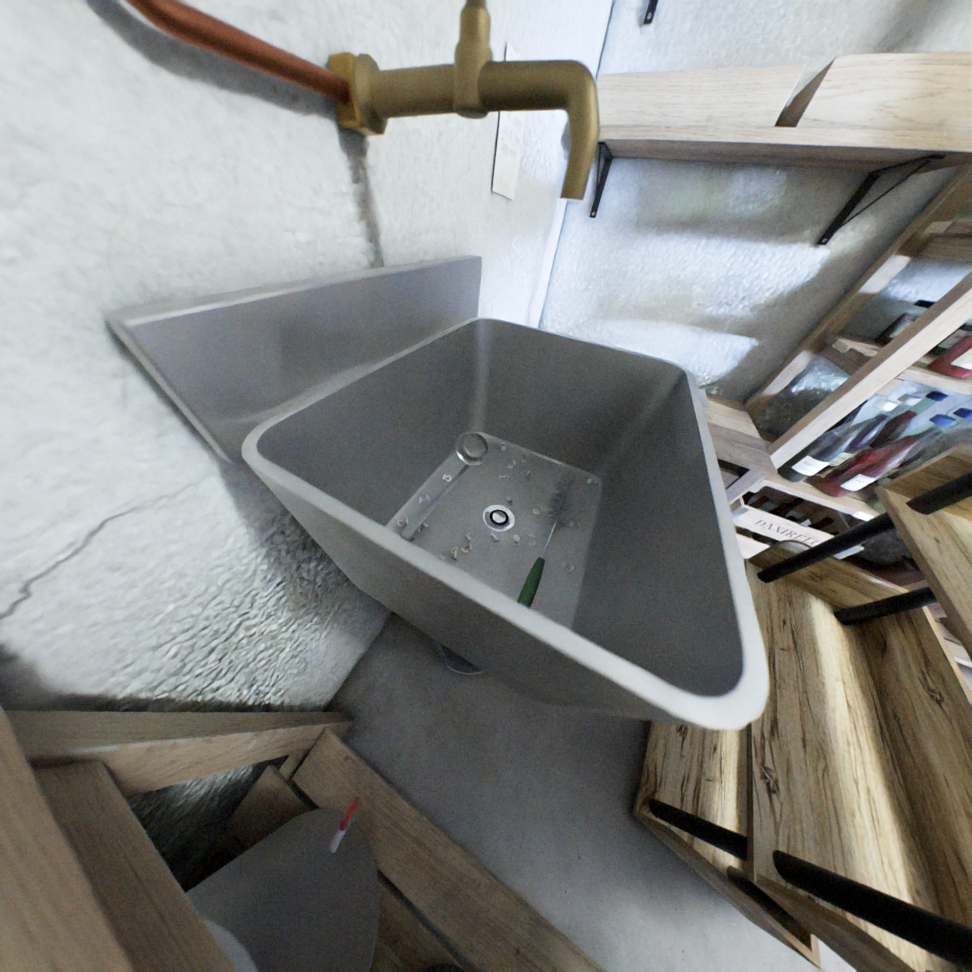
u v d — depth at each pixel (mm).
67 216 142
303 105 212
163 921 132
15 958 70
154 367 175
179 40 141
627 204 818
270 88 192
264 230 222
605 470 615
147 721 233
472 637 229
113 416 188
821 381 849
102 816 154
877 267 639
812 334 772
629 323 1011
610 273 946
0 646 178
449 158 369
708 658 157
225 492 282
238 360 215
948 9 454
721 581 174
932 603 491
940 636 479
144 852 153
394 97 210
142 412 201
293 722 446
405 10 247
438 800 623
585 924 513
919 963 306
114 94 140
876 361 555
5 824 92
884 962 249
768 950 498
